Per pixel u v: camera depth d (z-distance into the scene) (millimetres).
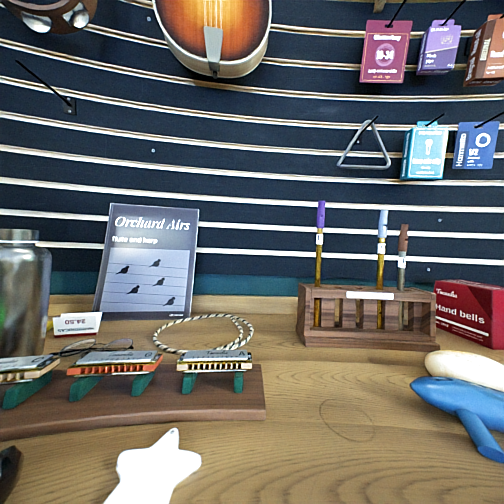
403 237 540
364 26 702
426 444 292
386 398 357
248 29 579
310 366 419
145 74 671
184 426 287
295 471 244
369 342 502
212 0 573
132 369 325
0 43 648
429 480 254
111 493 222
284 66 687
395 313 540
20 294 410
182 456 247
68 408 304
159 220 653
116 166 656
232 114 677
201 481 233
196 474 238
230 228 683
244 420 297
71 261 652
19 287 409
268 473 241
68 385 345
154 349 459
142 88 658
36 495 233
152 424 291
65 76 644
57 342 494
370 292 511
